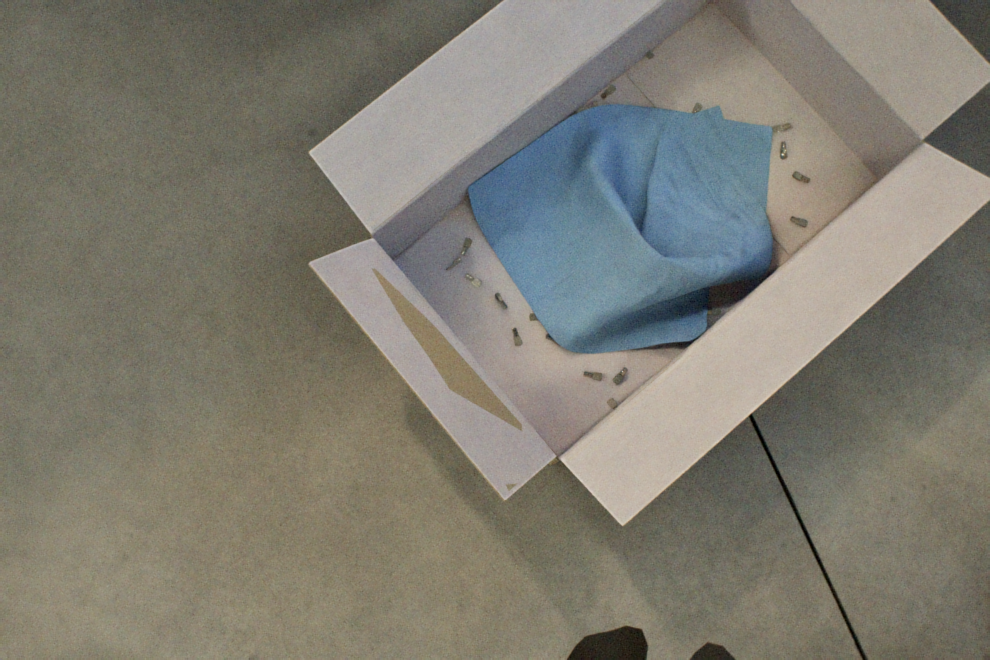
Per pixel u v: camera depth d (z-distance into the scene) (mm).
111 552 881
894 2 804
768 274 922
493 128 830
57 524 884
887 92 836
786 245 925
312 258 925
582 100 932
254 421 900
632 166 935
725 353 789
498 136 840
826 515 887
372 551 881
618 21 843
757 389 761
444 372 769
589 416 898
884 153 896
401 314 780
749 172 935
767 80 952
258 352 910
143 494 889
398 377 907
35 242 927
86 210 932
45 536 883
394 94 795
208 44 960
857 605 874
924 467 894
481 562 880
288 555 881
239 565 879
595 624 872
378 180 808
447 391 758
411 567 879
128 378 906
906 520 887
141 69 955
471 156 834
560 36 829
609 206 880
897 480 892
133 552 881
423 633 870
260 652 867
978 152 944
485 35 807
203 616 872
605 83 939
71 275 922
